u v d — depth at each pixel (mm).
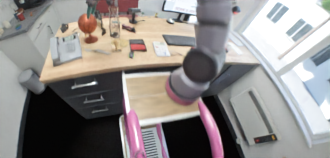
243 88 1212
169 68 724
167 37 748
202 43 256
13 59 1027
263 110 916
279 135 760
